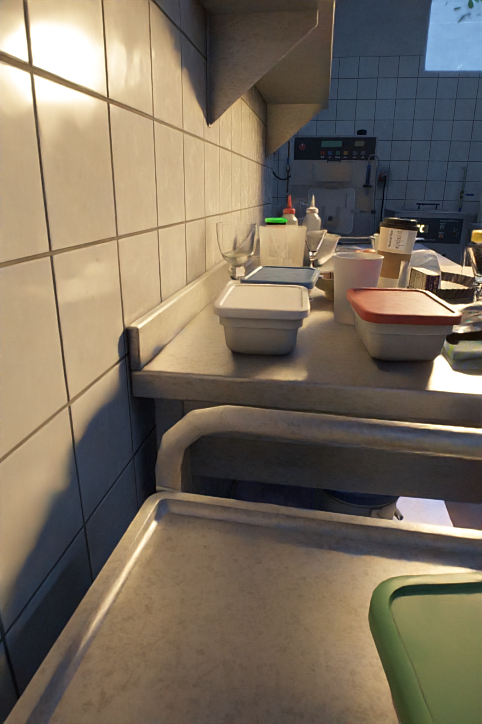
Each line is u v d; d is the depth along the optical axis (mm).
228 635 319
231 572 373
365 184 3092
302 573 372
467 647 231
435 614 251
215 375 612
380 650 236
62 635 303
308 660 301
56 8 403
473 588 267
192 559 386
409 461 663
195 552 394
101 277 531
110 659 301
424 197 3816
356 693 280
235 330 664
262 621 330
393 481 678
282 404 604
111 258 554
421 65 3510
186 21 766
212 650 308
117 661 299
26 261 394
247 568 377
